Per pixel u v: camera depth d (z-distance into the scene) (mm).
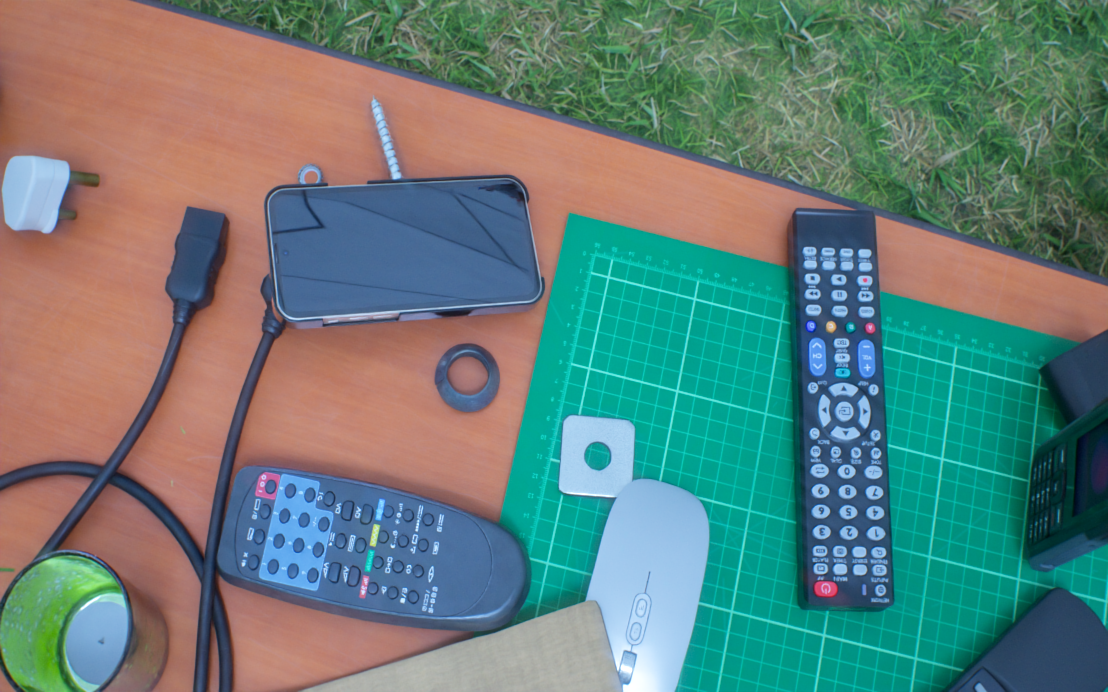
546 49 1582
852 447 649
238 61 738
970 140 1550
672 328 689
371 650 640
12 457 668
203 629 631
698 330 689
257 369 666
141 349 686
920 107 1563
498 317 693
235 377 682
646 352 685
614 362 683
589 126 729
